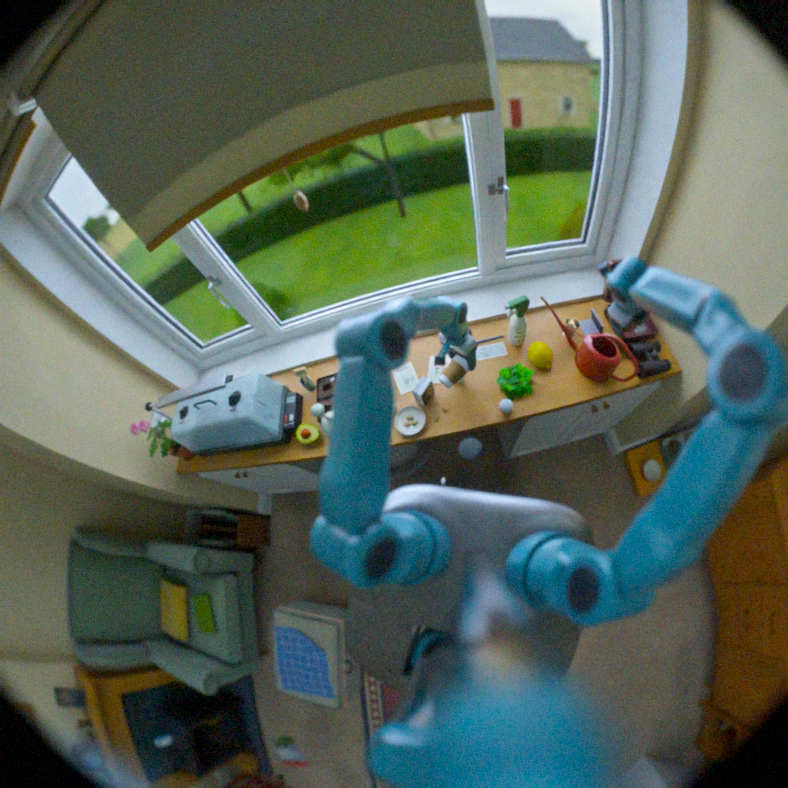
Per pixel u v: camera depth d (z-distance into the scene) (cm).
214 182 43.2
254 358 121.3
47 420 49.0
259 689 100.1
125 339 85.3
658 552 18.1
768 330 31.6
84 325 67.5
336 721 85.1
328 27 22.1
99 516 97.5
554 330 90.2
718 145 24.2
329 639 90.0
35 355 46.2
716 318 17.1
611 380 75.6
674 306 23.2
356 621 44.7
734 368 14.0
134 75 17.2
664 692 44.8
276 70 27.3
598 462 128.6
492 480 142.3
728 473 13.4
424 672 27.2
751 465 12.3
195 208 46.3
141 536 121.7
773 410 9.8
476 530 48.9
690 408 80.7
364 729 80.4
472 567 28.3
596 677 69.4
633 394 86.9
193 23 14.0
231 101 30.0
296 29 21.3
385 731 14.2
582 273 96.8
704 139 27.2
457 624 12.4
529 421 90.2
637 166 53.7
